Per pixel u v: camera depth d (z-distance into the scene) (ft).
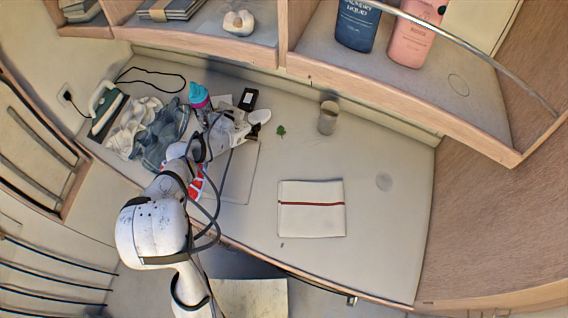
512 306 1.114
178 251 0.923
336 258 2.346
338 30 1.467
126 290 4.698
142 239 0.865
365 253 2.348
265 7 1.779
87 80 3.132
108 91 3.209
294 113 3.157
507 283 0.885
